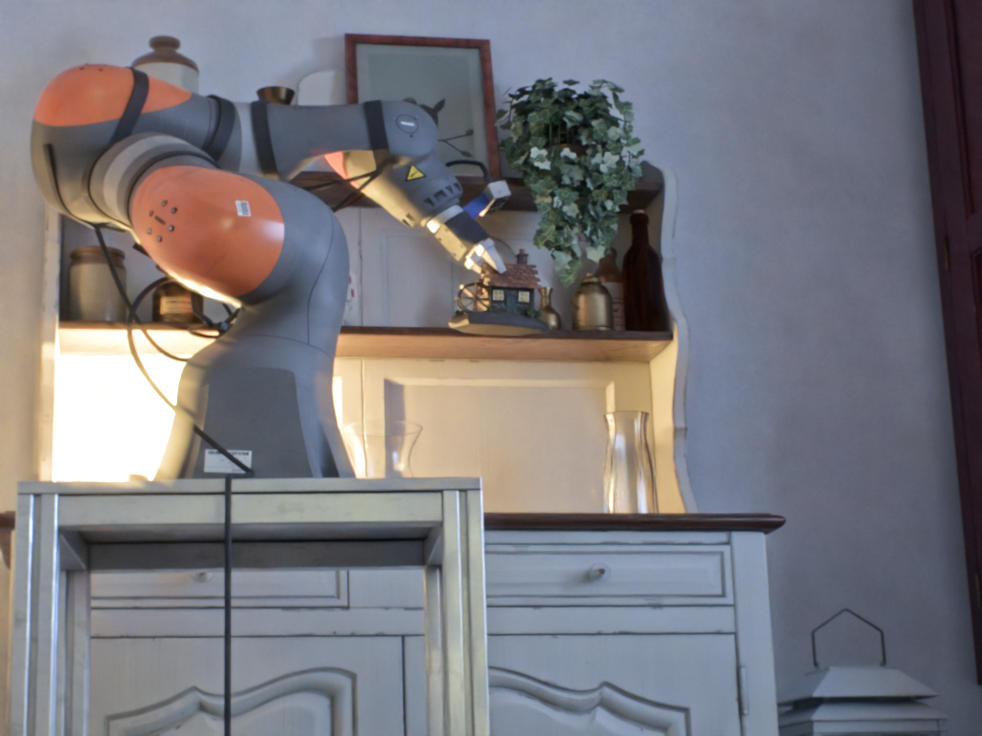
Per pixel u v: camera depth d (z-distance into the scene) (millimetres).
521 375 3321
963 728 3328
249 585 2763
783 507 3379
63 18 3399
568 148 3256
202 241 2354
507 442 3295
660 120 3532
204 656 2730
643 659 2830
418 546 2541
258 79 3428
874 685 3089
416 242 3361
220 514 2188
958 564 3404
